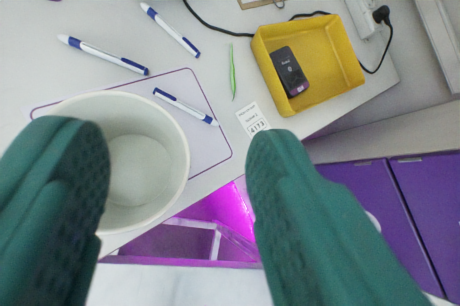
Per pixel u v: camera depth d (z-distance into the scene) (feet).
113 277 1.233
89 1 0.995
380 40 2.022
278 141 0.181
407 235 1.429
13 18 0.867
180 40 1.125
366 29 1.808
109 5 1.030
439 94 1.889
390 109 2.282
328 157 1.950
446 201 1.141
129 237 0.935
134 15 1.075
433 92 1.918
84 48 0.929
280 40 1.458
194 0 1.232
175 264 1.407
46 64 0.892
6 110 0.819
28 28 0.883
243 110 1.266
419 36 1.832
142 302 1.277
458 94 1.786
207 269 1.463
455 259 1.234
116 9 1.042
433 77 1.873
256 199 0.216
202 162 1.120
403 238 1.465
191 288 1.403
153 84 1.067
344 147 2.018
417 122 1.706
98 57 0.979
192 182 1.084
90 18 0.987
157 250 3.649
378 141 1.712
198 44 1.204
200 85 1.174
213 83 1.211
